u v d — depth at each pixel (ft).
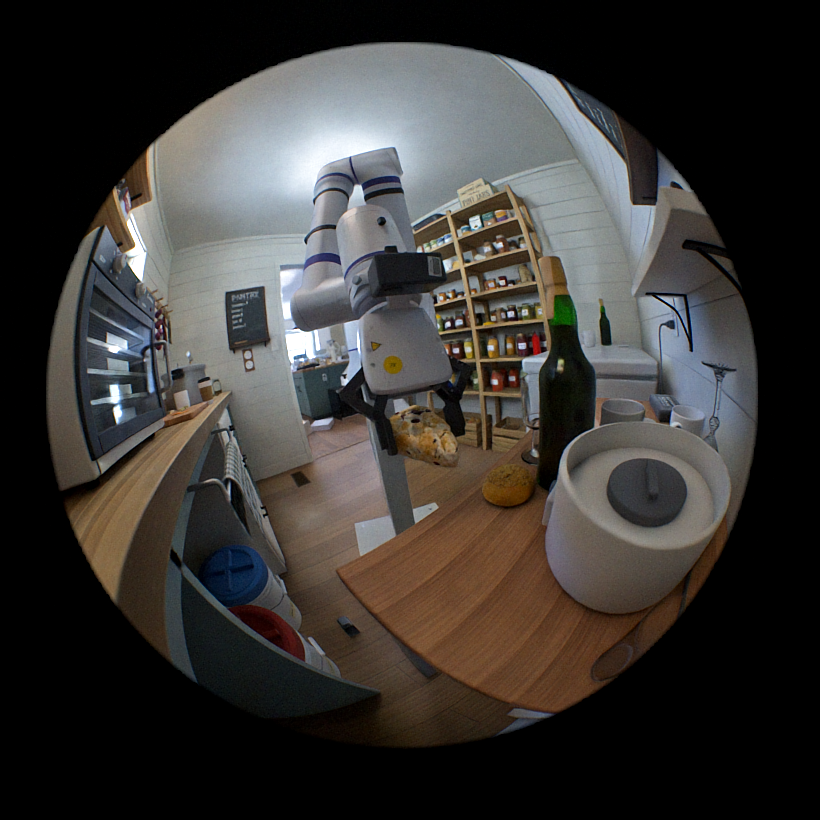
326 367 12.976
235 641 0.304
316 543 3.625
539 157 2.743
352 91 1.037
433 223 5.654
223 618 0.320
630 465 0.475
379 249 0.860
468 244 5.627
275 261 6.087
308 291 1.357
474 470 5.548
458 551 0.672
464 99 1.294
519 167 3.448
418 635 0.364
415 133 2.548
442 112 1.797
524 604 0.381
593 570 0.270
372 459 7.161
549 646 0.206
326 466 7.017
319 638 1.592
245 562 1.708
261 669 0.302
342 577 0.606
